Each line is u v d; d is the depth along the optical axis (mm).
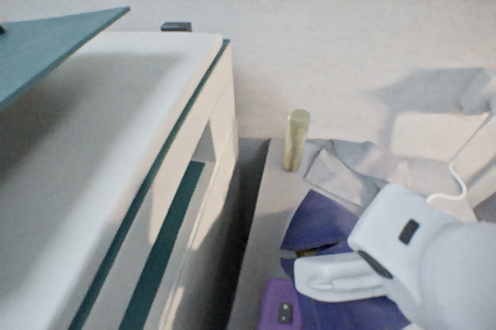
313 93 545
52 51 213
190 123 321
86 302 171
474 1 348
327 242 400
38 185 212
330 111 570
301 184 557
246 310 397
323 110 572
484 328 124
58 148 242
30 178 218
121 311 211
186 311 401
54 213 194
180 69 328
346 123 584
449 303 139
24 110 288
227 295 854
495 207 1264
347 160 584
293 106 583
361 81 496
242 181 849
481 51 394
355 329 294
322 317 307
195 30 493
